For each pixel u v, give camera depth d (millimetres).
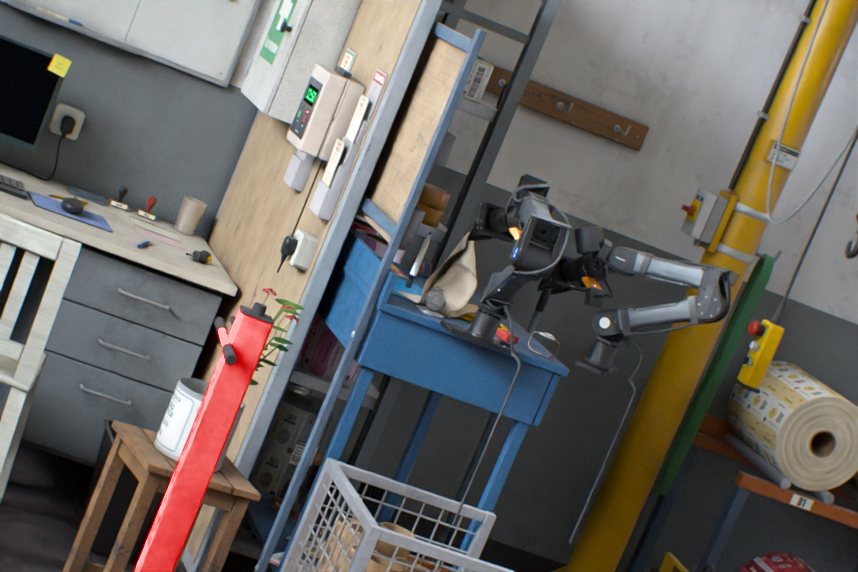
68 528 6160
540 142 7012
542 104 6962
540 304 7009
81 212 6291
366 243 6125
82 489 6565
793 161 6739
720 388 7352
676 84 7053
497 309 5329
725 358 6913
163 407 6299
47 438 6255
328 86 5721
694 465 7404
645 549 7335
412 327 5336
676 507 7431
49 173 6727
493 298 5263
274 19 6325
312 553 5678
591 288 5585
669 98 7060
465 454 7231
